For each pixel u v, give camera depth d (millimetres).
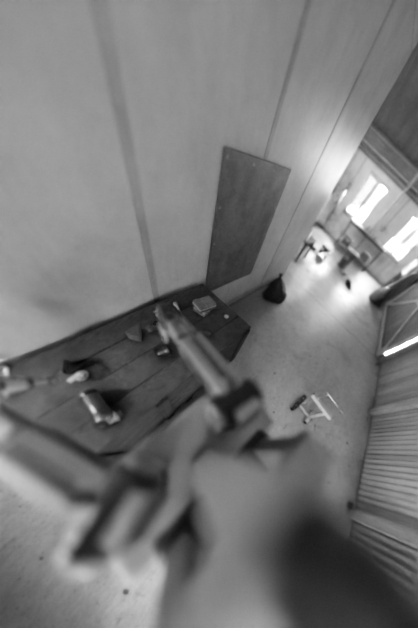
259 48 605
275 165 1098
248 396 436
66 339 858
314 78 854
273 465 121
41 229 527
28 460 279
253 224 1399
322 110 1055
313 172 1504
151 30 418
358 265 6123
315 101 965
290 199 1554
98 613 865
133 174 605
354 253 4636
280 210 1564
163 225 838
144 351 960
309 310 3151
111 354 879
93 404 704
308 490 83
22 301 614
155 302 1190
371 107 1438
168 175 695
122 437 817
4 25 298
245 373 1961
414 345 2908
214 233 1141
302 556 54
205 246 1176
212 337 1199
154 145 591
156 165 639
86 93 415
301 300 3184
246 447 546
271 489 92
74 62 374
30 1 300
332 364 2741
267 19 562
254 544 70
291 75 760
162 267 1024
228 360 1740
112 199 613
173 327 534
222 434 539
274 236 1860
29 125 388
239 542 74
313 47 739
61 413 697
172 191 753
